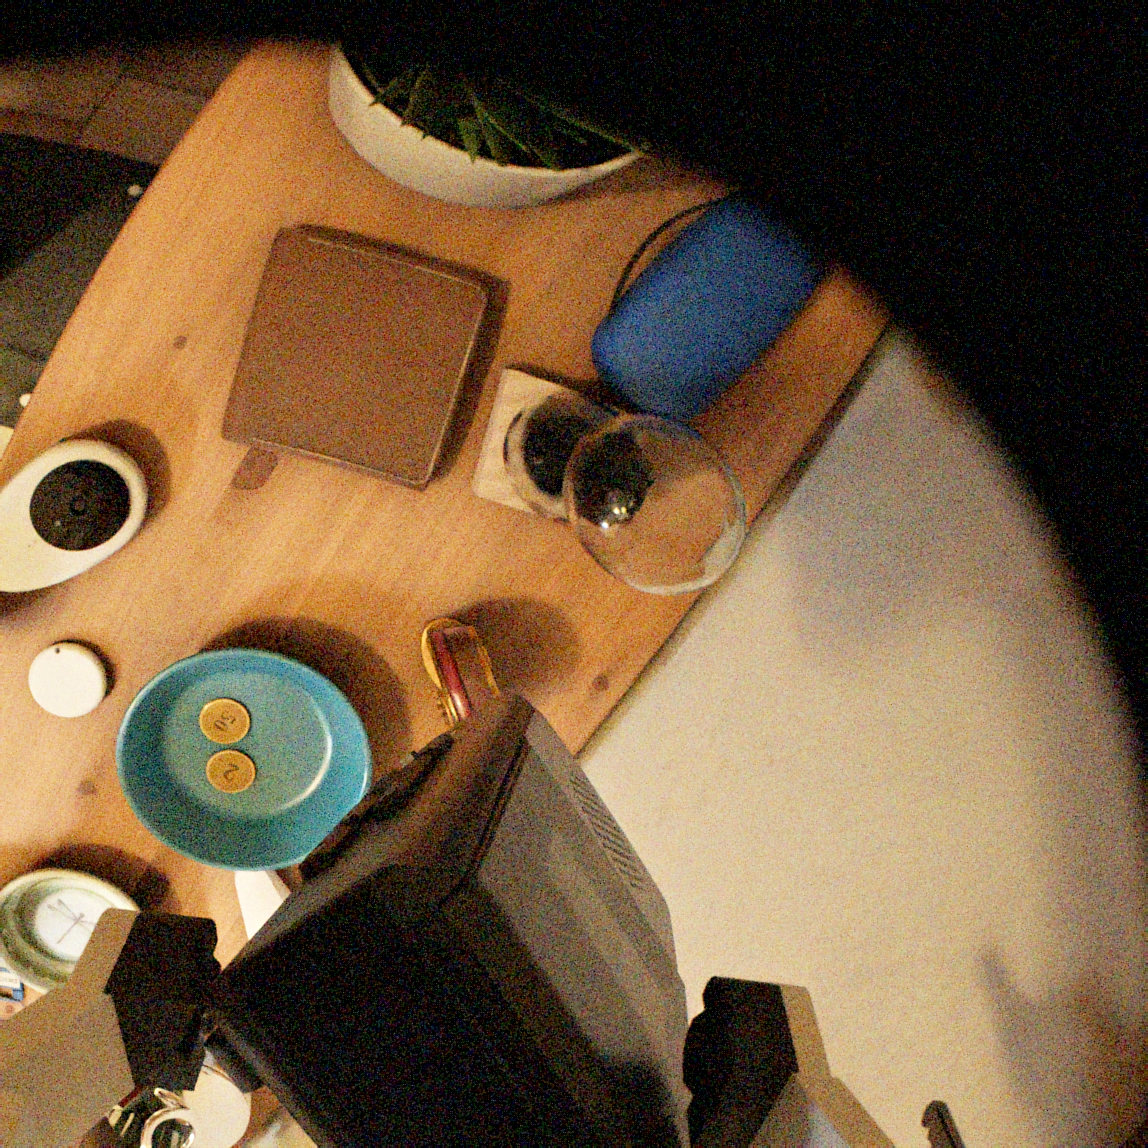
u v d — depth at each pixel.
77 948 0.528
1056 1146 0.132
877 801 0.234
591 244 0.239
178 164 0.236
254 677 0.408
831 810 0.256
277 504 0.353
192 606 0.391
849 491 0.268
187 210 0.254
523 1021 0.088
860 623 0.255
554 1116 0.093
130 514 0.345
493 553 0.355
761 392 0.268
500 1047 0.091
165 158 0.694
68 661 0.407
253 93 0.205
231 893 0.501
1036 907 0.157
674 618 0.360
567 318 0.269
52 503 0.330
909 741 0.222
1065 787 0.150
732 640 0.341
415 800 0.115
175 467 0.344
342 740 0.416
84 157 0.684
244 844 0.456
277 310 0.275
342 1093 0.100
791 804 0.278
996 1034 0.164
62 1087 0.107
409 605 0.379
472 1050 0.091
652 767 0.379
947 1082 0.177
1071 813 0.147
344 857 0.115
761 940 0.275
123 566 0.379
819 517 0.289
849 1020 0.223
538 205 0.230
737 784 0.314
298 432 0.314
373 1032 0.095
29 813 0.477
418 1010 0.092
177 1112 0.518
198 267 0.275
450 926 0.089
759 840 0.292
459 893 0.087
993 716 0.183
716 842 0.317
